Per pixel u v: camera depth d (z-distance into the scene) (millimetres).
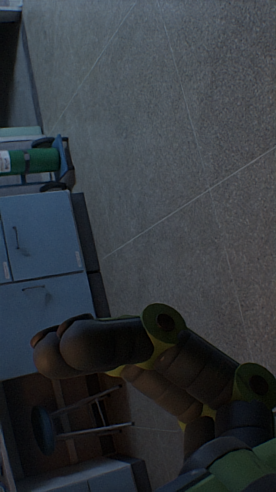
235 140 2200
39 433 3354
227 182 2289
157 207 2848
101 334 144
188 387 155
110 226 3406
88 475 3290
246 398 148
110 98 3159
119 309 3463
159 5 2544
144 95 2802
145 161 2893
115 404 3763
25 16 4382
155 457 3308
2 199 3396
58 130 4001
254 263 2206
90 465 3585
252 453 116
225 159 2278
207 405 165
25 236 3406
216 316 2504
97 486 3221
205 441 159
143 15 2691
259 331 2236
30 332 3279
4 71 5150
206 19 2239
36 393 3782
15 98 4911
